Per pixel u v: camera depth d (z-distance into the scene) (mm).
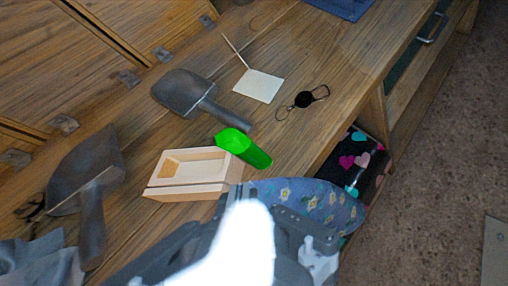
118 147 387
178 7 541
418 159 1113
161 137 421
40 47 401
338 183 698
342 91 431
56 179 362
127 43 492
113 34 468
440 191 1021
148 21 506
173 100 440
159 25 524
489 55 1424
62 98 443
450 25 1037
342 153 754
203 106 415
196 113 422
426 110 1160
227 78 487
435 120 1219
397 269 884
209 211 336
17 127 411
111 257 318
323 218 376
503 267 841
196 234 163
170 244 150
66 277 298
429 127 1201
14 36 376
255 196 207
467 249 893
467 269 859
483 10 1552
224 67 508
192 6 563
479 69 1373
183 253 158
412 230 950
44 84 419
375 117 664
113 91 500
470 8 1300
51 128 445
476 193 1000
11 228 357
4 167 415
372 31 517
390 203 1018
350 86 436
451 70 1393
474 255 880
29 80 404
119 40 479
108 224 342
